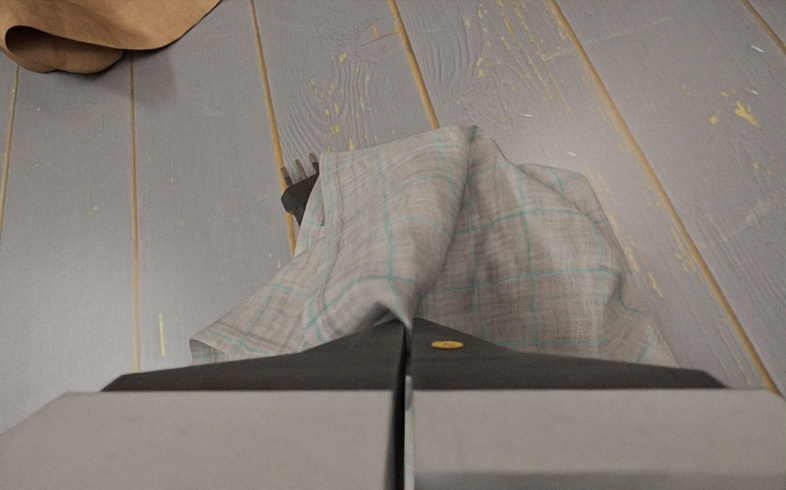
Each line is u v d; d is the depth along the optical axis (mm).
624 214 202
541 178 205
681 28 234
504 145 225
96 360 216
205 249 229
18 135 280
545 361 54
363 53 261
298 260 175
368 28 268
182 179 248
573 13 248
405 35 261
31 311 232
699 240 193
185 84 274
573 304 152
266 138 249
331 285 110
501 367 51
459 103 238
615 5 246
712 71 222
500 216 182
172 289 224
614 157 213
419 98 243
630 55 233
